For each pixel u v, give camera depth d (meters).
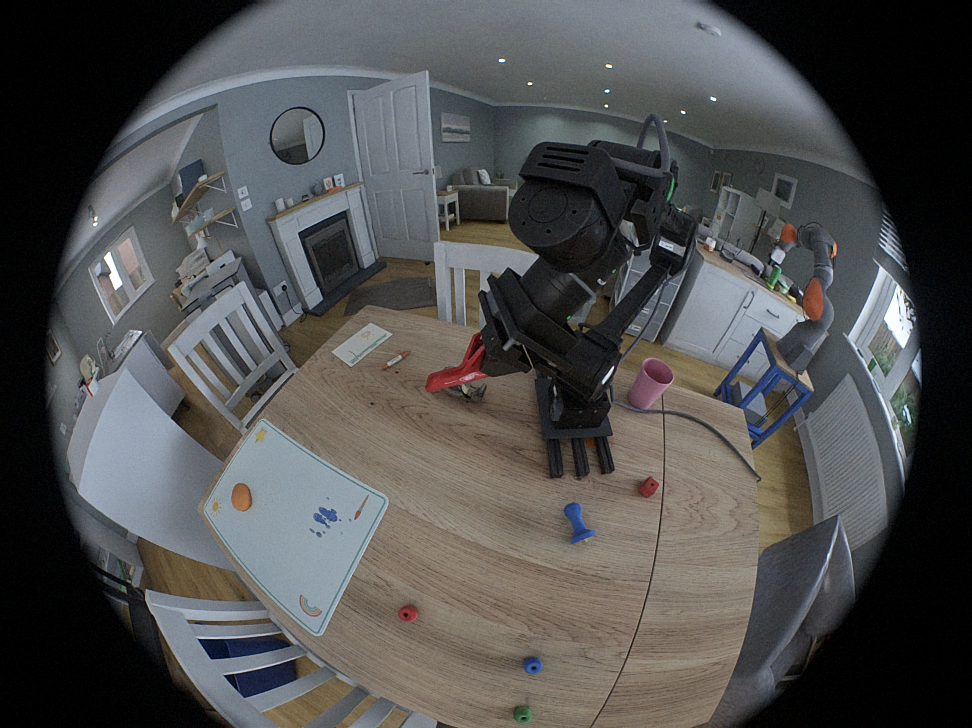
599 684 0.171
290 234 1.610
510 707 0.159
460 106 2.925
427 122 1.561
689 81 0.772
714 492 0.363
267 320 1.455
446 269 0.763
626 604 0.263
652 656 0.184
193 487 0.572
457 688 0.187
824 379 0.860
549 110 3.505
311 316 2.107
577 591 0.291
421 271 2.563
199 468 0.636
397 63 1.295
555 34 0.759
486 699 0.172
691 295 1.369
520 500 0.400
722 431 0.454
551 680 0.191
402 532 0.362
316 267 2.033
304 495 0.386
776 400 1.342
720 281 1.197
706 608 0.214
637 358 1.677
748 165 1.622
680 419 0.487
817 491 0.665
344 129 1.615
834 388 0.724
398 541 0.351
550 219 0.133
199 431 1.224
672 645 0.187
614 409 0.515
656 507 0.367
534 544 0.349
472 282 2.363
